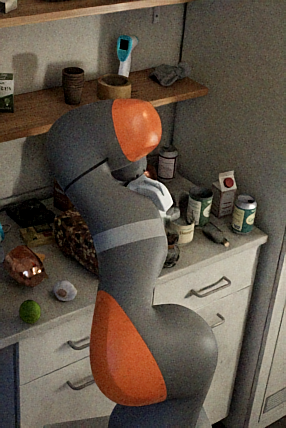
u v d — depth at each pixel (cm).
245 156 226.9
